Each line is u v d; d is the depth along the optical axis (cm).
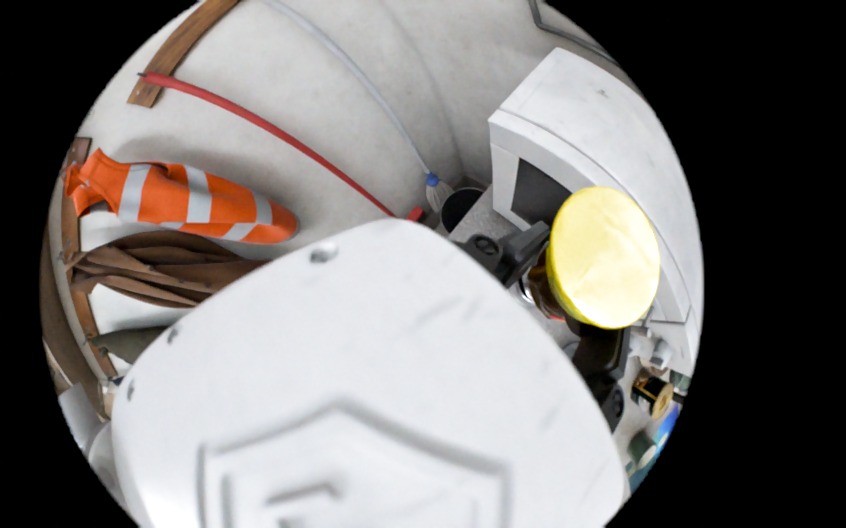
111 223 18.4
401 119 58.1
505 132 14.4
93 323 19.0
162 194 20.6
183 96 15.5
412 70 41.5
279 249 71.4
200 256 43.2
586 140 8.0
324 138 50.0
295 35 18.4
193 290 41.5
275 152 44.5
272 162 46.2
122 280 21.5
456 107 55.6
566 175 11.7
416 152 66.3
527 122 12.0
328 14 15.2
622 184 6.2
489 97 38.4
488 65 25.1
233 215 35.0
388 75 40.6
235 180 42.6
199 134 26.3
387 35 26.7
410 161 77.9
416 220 98.9
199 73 13.5
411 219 98.9
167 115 15.9
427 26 20.4
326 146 52.6
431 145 76.5
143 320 41.7
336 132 50.5
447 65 34.9
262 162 44.2
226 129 30.5
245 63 19.1
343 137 53.2
